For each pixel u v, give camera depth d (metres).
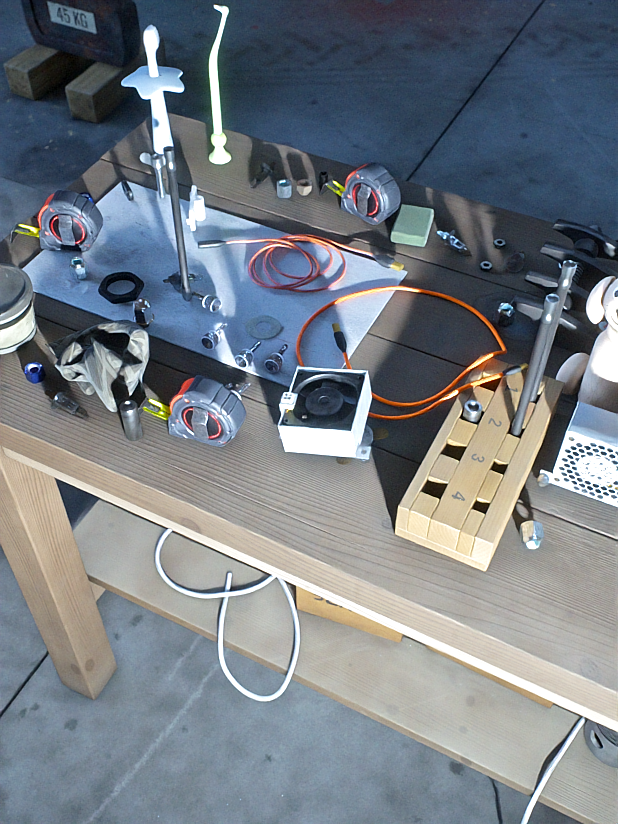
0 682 1.587
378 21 3.282
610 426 0.826
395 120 2.837
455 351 1.003
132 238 1.130
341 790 1.467
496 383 0.920
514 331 1.024
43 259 1.101
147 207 1.174
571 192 2.582
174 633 1.650
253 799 1.457
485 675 1.279
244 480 0.880
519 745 1.222
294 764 1.494
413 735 1.239
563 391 0.943
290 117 2.845
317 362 0.986
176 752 1.506
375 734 1.528
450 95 2.939
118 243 1.123
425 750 1.511
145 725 1.536
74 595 1.357
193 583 1.384
